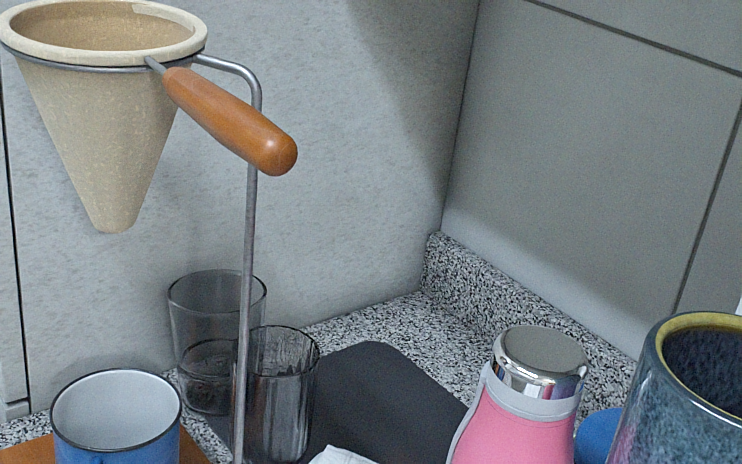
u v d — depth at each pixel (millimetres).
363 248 846
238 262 753
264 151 328
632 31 673
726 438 357
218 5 631
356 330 843
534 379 442
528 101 774
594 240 746
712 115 633
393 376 781
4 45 421
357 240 836
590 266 755
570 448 477
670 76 654
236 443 544
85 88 419
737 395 445
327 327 842
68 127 441
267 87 690
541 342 468
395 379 777
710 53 624
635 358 736
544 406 448
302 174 754
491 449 469
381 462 680
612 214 725
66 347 681
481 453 474
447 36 789
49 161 603
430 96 810
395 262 886
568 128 744
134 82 425
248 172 456
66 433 592
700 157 648
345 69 732
